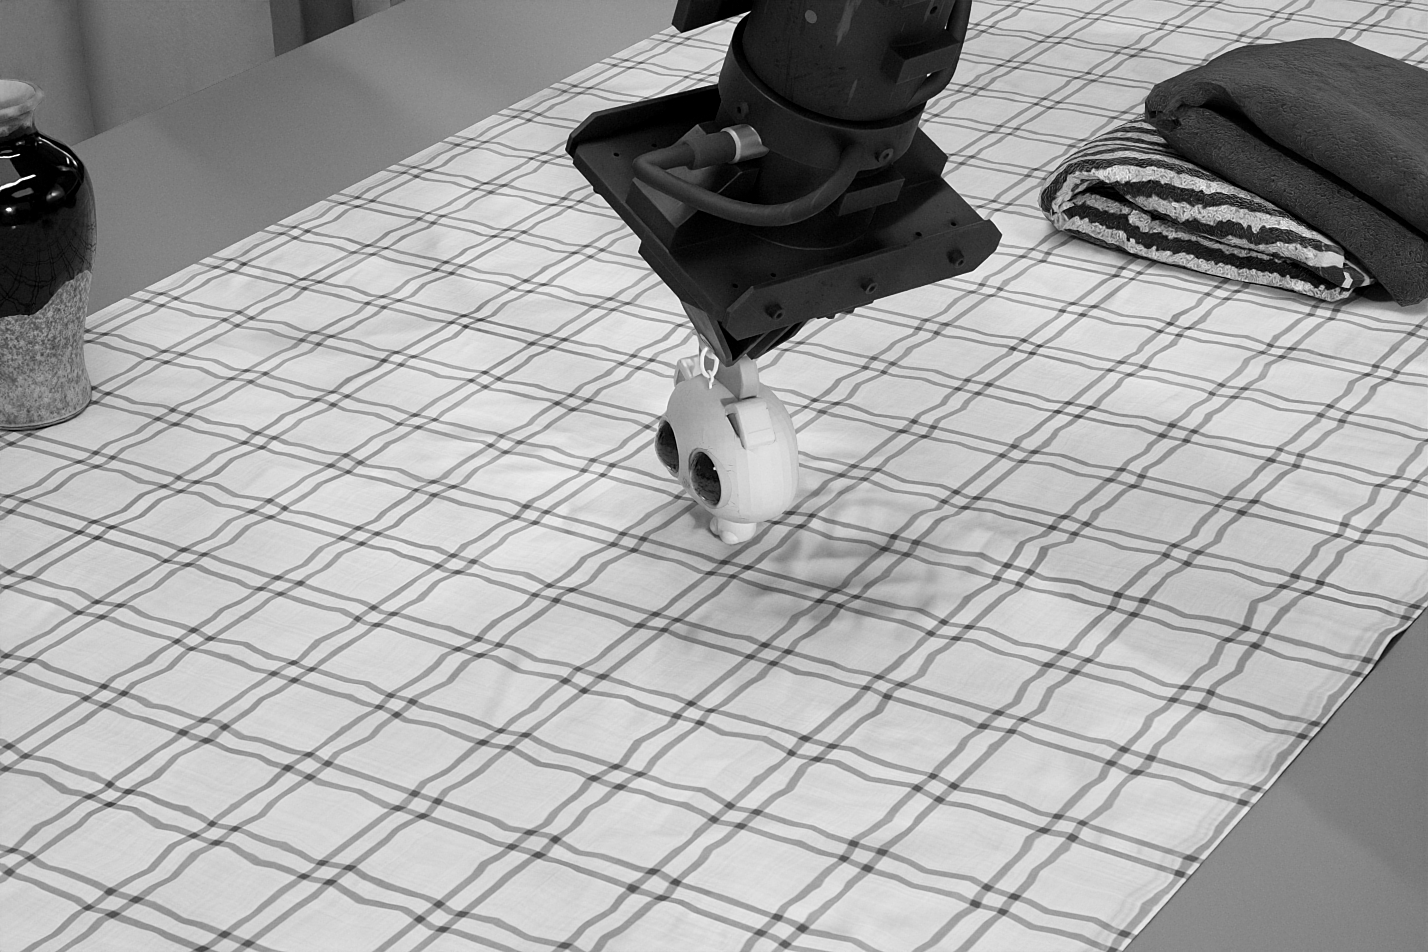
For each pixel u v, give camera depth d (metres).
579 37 1.592
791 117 0.925
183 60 2.643
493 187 1.398
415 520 1.100
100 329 1.269
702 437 1.042
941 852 0.894
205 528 1.102
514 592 1.048
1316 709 0.957
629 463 1.135
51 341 1.169
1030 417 1.156
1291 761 0.930
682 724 0.965
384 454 1.150
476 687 0.991
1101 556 1.048
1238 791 0.916
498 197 1.387
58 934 0.875
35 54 2.665
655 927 0.866
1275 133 1.234
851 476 1.117
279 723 0.976
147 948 0.867
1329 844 0.890
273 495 1.123
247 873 0.899
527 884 0.888
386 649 1.016
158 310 1.285
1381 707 0.958
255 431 1.174
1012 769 0.933
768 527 1.084
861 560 1.058
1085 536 1.067
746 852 0.898
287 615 1.040
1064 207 1.292
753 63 0.932
